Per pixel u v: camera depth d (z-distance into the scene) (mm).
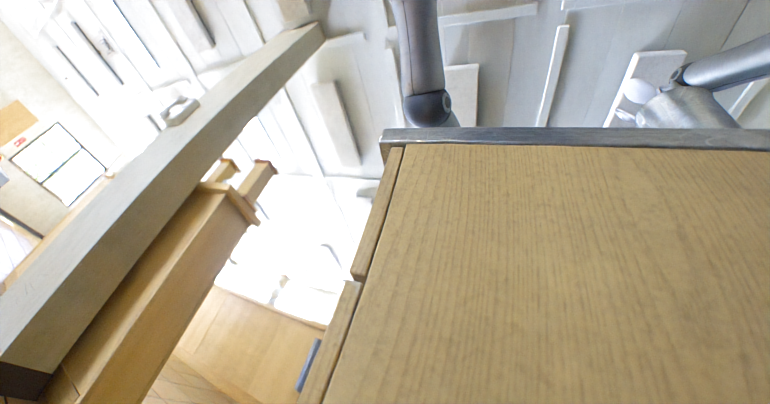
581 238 183
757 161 156
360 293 231
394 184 306
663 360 117
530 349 151
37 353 760
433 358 171
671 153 193
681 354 115
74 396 758
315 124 3282
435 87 474
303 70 2744
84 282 898
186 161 1270
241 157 4564
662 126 250
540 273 180
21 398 704
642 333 130
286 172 4352
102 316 999
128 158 7012
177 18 2692
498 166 263
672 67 1298
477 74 1952
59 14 3524
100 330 947
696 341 115
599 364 130
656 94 273
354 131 3113
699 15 1121
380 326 201
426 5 450
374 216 282
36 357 756
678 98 243
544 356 146
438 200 264
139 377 922
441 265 217
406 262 231
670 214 164
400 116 2668
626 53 1439
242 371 2368
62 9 3404
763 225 131
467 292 193
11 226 4107
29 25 4076
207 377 2419
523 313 167
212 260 1233
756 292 114
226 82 1802
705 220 151
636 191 187
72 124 5731
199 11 2634
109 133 6328
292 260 7403
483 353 161
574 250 180
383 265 238
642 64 1373
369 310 213
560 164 235
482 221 229
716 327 114
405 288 215
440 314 190
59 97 5429
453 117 520
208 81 3438
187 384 1934
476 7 1683
